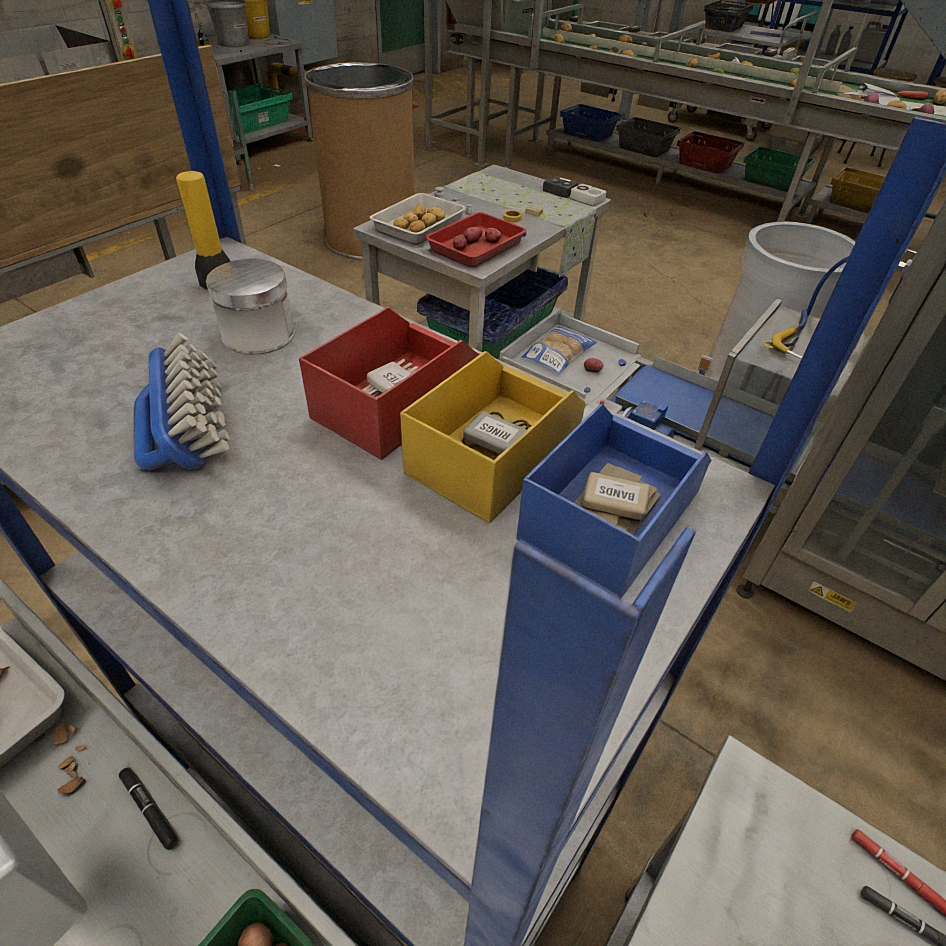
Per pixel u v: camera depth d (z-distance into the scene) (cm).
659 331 343.4
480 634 53.4
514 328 271.4
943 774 181.7
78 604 100.7
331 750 46.3
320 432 70.8
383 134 345.3
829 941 86.0
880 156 555.8
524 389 73.0
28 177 187.1
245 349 80.5
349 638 52.8
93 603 100.9
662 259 403.6
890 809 174.6
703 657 205.6
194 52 85.5
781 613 218.5
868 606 193.5
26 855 56.8
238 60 455.4
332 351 70.3
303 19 529.1
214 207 100.4
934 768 182.8
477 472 58.8
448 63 708.9
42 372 76.9
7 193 184.7
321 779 83.3
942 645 185.5
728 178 457.6
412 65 689.1
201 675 92.9
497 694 21.8
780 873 91.5
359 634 53.1
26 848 59.1
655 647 53.1
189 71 88.1
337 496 64.1
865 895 88.8
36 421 70.6
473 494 61.1
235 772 84.5
